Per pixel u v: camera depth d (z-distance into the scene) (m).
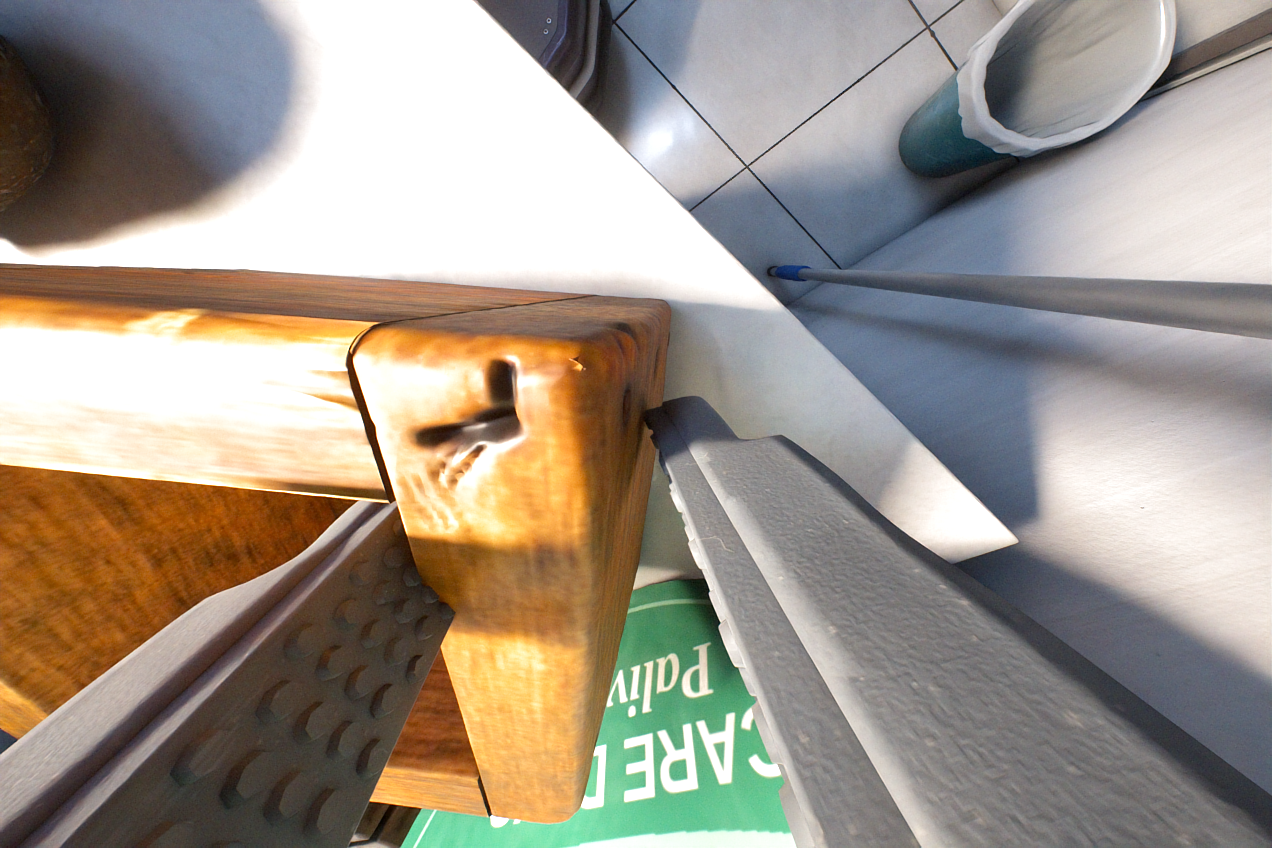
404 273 0.109
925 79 0.709
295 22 0.085
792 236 0.848
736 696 0.110
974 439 0.215
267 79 0.090
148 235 0.110
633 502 0.075
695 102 0.751
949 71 0.701
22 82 0.081
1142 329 0.211
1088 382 0.202
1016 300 0.215
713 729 0.107
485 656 0.053
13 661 0.071
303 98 0.092
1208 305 0.135
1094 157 0.508
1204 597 0.112
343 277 0.104
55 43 0.090
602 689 0.080
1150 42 0.485
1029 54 0.588
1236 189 0.268
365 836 0.151
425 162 0.096
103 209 0.107
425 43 0.085
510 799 0.077
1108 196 0.381
